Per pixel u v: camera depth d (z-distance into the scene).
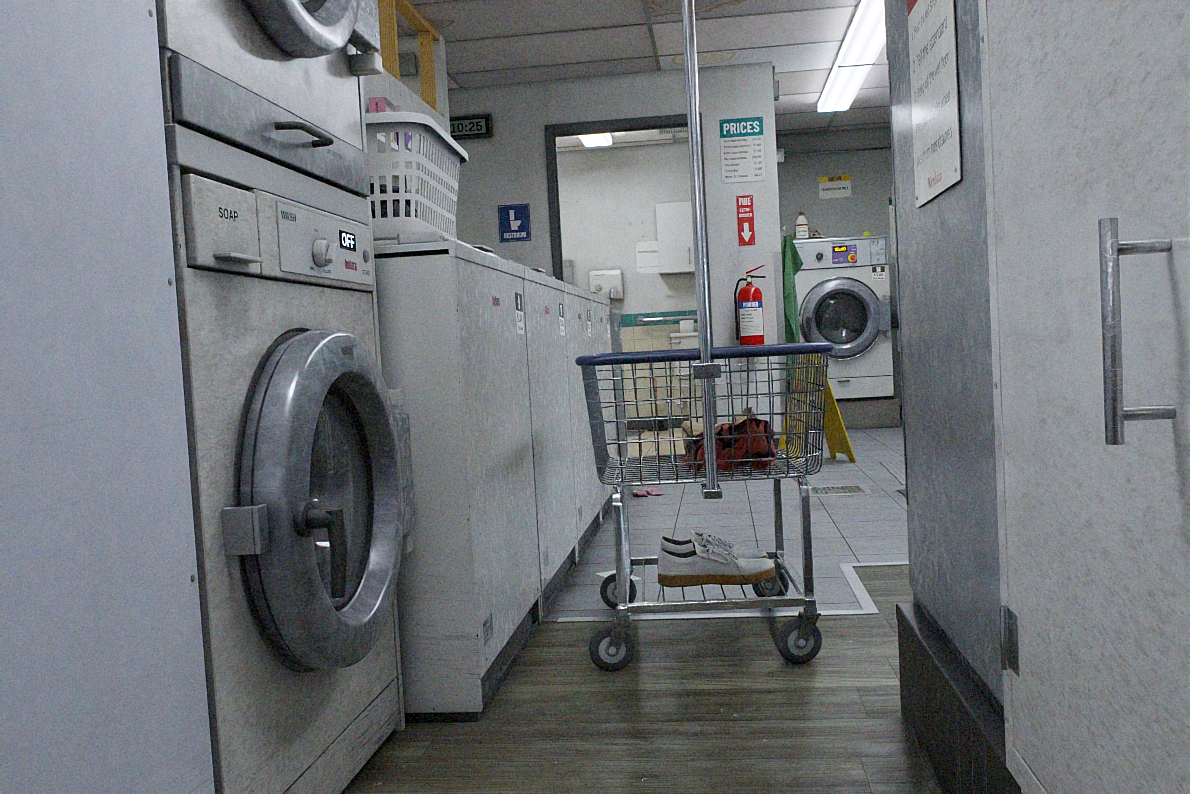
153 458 1.155
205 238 1.282
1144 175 0.714
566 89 6.314
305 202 1.615
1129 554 0.774
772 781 1.653
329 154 1.705
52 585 0.971
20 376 0.941
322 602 1.427
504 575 2.233
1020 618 1.077
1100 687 0.849
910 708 1.793
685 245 8.368
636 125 6.271
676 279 8.590
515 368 2.466
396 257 1.959
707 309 2.132
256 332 1.430
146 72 1.179
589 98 6.301
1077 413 0.874
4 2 0.942
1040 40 0.920
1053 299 0.921
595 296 4.134
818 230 8.075
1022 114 0.984
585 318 3.819
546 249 6.382
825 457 5.998
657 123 6.257
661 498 4.759
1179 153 0.658
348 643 1.521
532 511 2.591
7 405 0.922
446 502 1.972
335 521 1.361
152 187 1.181
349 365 1.573
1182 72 0.648
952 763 1.460
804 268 7.614
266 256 1.455
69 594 0.995
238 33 1.418
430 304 1.953
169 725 1.160
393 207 2.225
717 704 2.019
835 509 4.196
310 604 1.395
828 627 2.509
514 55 5.753
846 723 1.883
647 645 2.443
